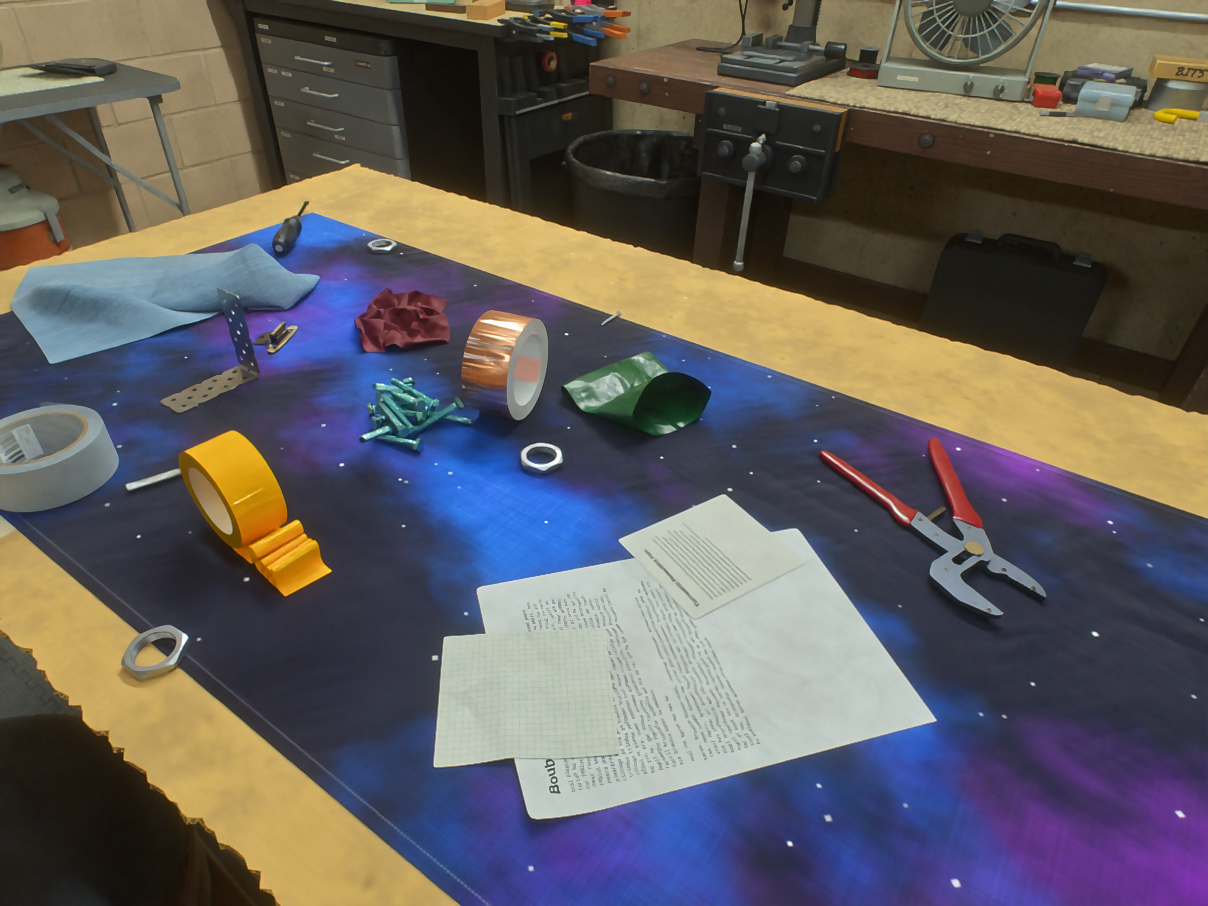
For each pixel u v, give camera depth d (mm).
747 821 484
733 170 1975
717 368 934
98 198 2885
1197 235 2047
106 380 873
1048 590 652
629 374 885
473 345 770
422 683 559
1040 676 580
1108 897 453
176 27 2889
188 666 565
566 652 583
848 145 2448
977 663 588
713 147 1976
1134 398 910
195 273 1030
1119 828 487
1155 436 846
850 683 569
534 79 2510
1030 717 551
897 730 538
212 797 487
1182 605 642
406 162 2818
